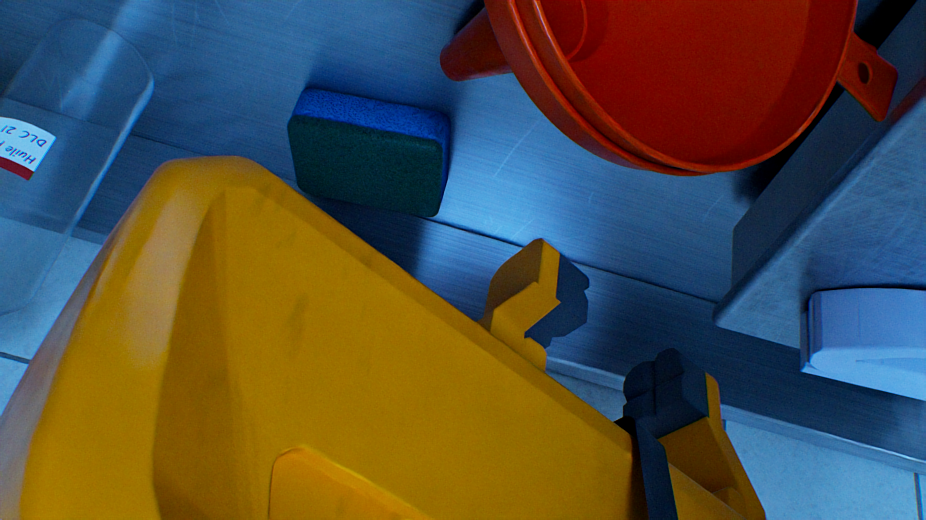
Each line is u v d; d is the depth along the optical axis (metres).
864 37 0.372
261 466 0.086
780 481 0.547
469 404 0.113
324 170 0.488
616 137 0.257
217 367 0.087
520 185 0.509
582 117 0.258
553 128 0.461
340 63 0.453
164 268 0.086
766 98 0.312
